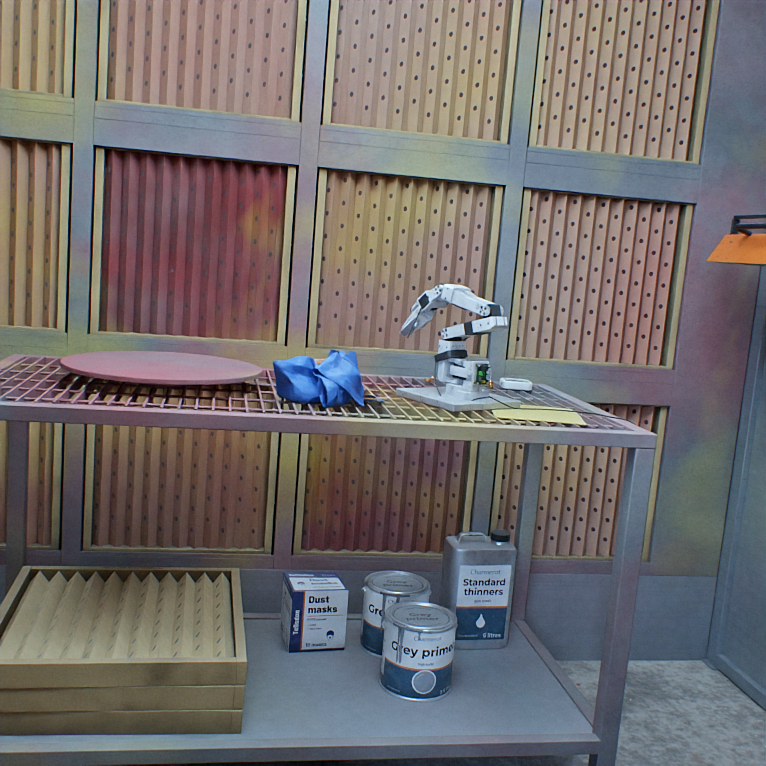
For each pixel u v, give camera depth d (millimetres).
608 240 2527
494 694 1954
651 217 2529
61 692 1647
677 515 2655
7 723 1642
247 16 2272
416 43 2347
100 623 1830
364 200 2368
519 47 2362
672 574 2684
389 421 1618
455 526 2557
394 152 2347
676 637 2720
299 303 2367
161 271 2314
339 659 2061
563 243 2492
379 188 2373
